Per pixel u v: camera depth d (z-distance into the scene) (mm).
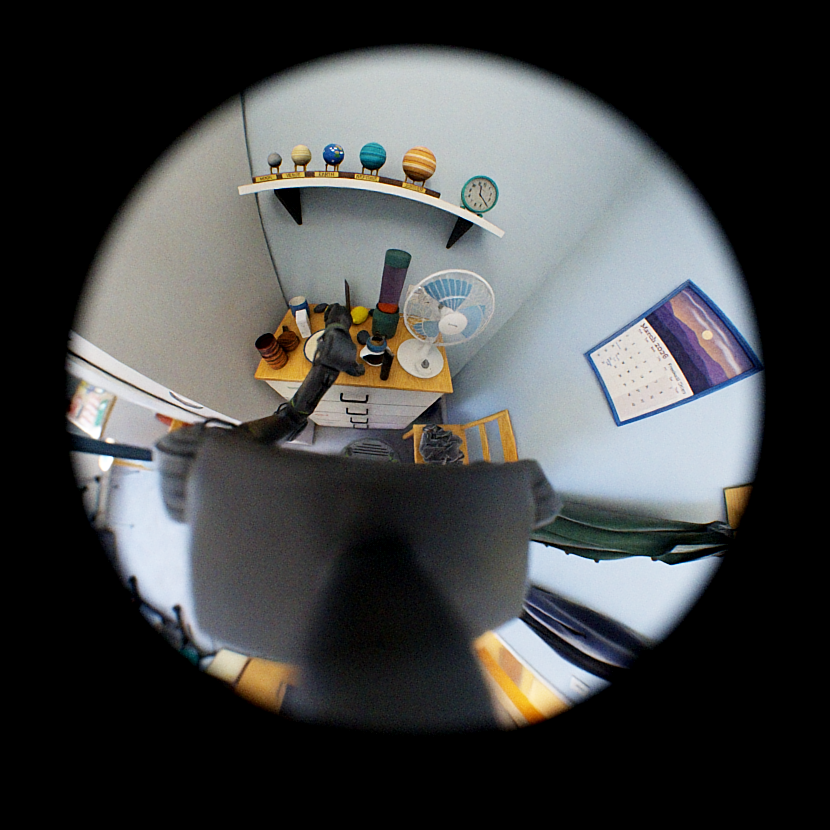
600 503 266
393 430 1400
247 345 390
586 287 342
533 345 639
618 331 258
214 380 262
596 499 284
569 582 224
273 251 359
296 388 531
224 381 302
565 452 449
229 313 275
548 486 143
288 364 472
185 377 167
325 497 69
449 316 355
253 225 218
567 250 358
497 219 333
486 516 86
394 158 177
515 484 102
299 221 286
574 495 367
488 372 979
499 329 874
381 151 130
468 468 103
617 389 280
